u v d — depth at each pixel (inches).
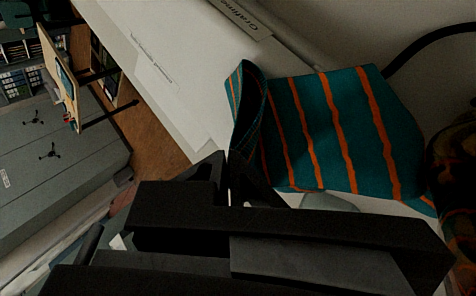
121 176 144.59
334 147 5.32
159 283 2.20
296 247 2.30
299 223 2.39
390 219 2.30
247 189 4.31
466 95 5.91
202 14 7.25
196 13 7.41
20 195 103.69
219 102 8.06
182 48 8.57
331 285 2.04
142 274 2.29
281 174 6.51
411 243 2.13
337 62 7.35
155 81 14.69
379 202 8.26
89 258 2.76
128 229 2.79
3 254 111.57
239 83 6.06
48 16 113.02
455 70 5.87
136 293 2.18
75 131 130.81
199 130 12.86
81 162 120.93
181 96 9.73
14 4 97.17
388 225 2.26
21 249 118.58
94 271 2.41
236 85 6.41
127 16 10.84
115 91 88.37
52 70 82.27
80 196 130.33
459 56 5.75
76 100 68.88
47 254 210.51
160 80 14.17
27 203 102.66
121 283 2.27
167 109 14.77
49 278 2.47
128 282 2.26
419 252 2.10
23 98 167.82
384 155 4.87
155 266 2.58
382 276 2.05
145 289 2.19
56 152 120.00
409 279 2.36
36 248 120.34
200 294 2.07
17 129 121.11
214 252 2.78
